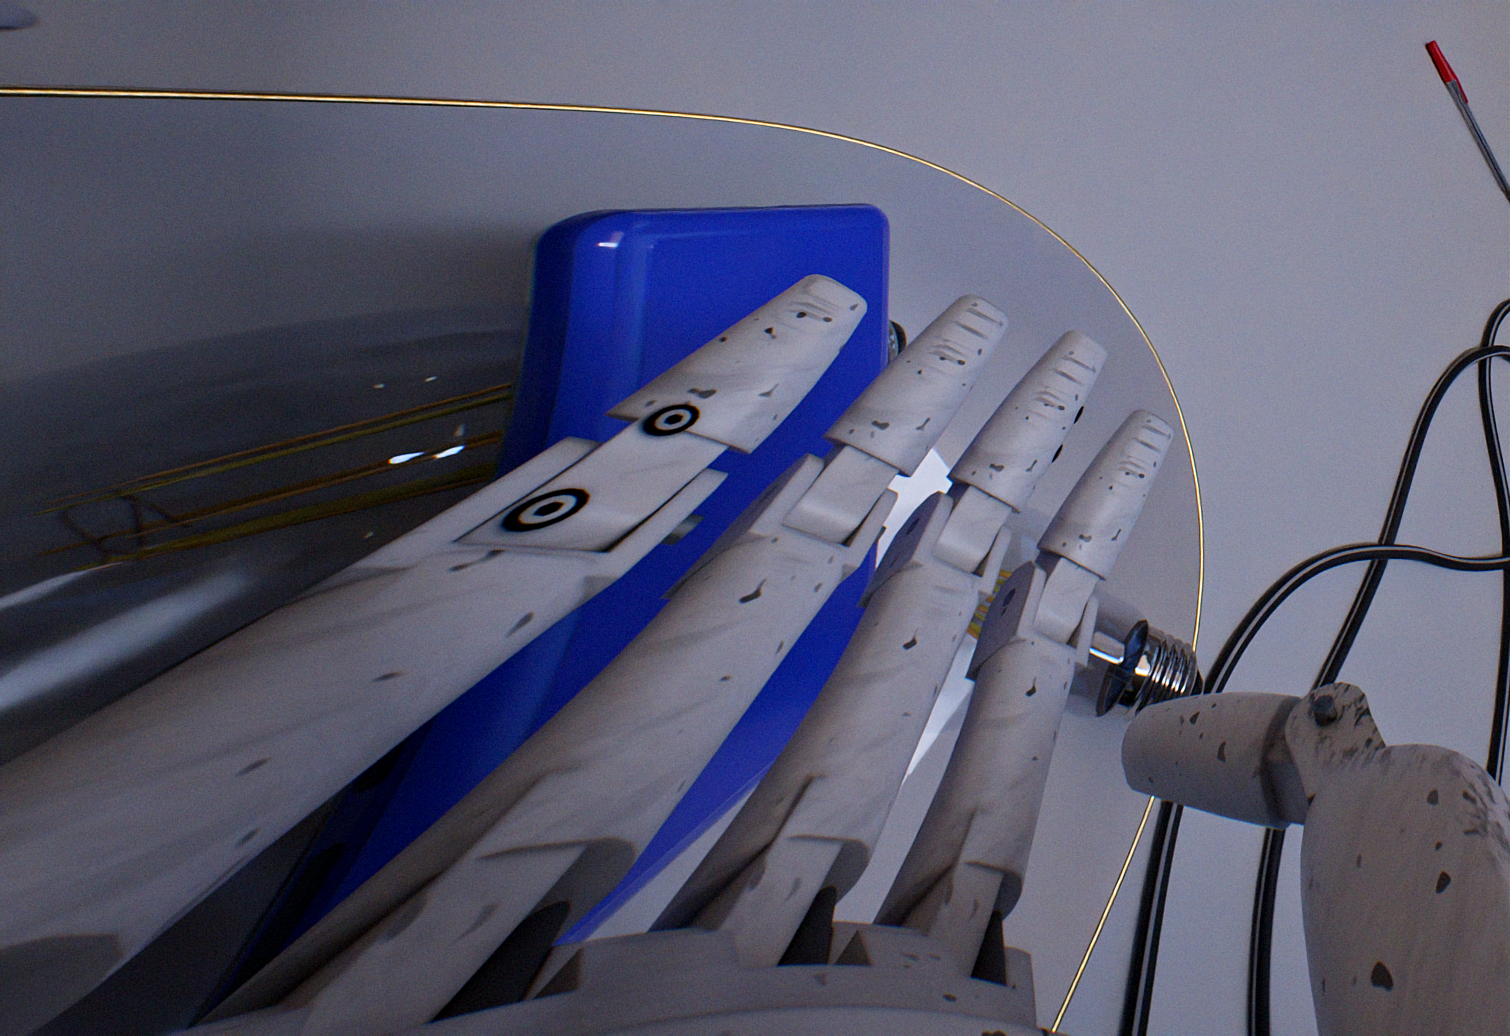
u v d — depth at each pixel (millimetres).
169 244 203
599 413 178
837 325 121
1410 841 87
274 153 200
